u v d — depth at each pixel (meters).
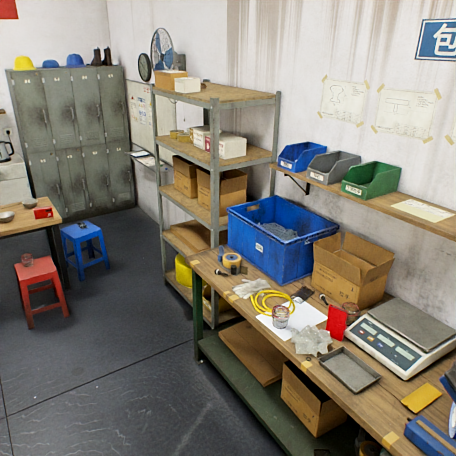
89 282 3.801
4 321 3.301
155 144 3.150
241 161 2.557
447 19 1.599
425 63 1.718
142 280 3.820
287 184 2.680
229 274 2.350
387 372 1.665
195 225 3.485
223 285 2.250
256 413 2.258
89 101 4.575
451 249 1.812
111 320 3.294
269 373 2.443
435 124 1.742
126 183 5.193
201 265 2.445
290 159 2.383
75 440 2.327
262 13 2.502
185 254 3.159
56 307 3.460
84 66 4.508
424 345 1.658
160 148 4.315
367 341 1.763
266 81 2.619
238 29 2.740
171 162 4.156
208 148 2.700
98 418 2.458
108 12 4.723
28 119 4.319
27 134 4.370
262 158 2.637
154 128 3.094
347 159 2.057
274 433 2.132
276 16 2.405
